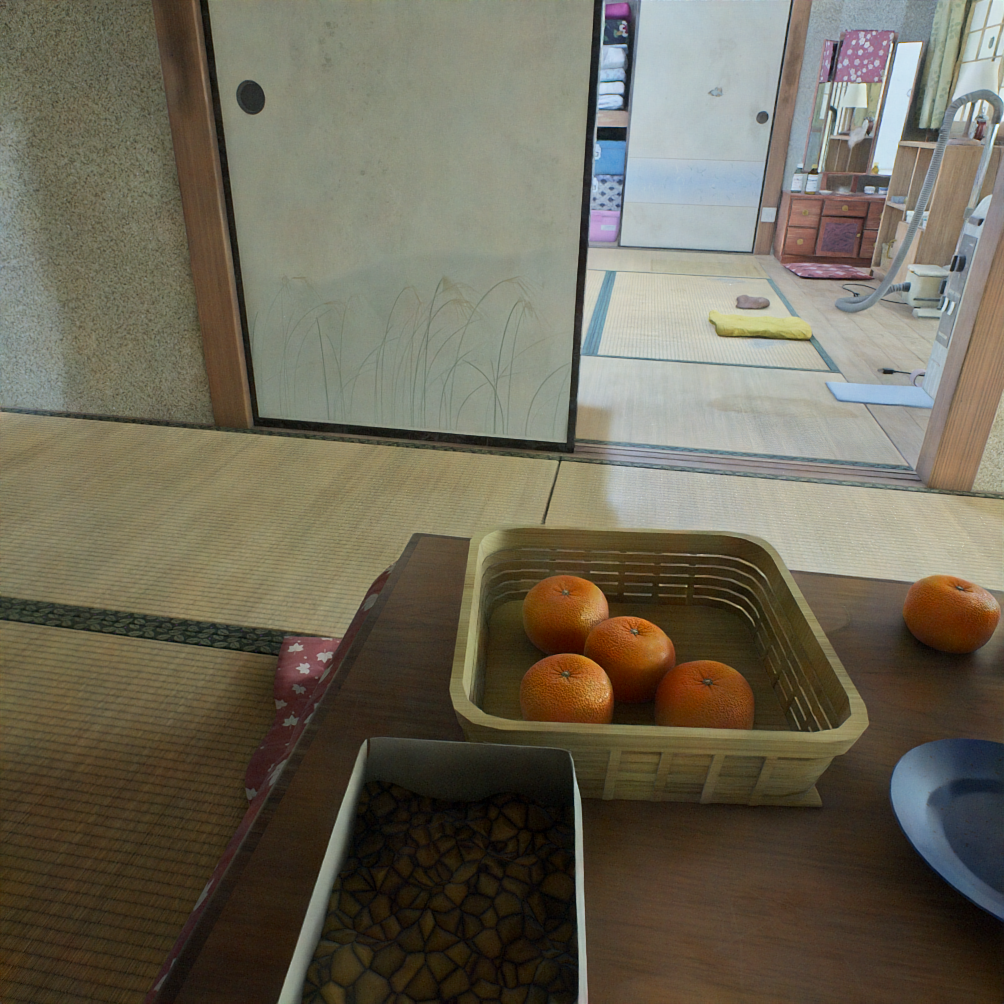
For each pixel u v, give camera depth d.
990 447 1.815
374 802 0.406
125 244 1.962
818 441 2.125
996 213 1.641
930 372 2.154
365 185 1.810
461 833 0.390
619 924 0.385
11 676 1.180
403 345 1.963
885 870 0.417
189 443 2.016
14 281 2.060
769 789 0.444
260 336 2.019
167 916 0.836
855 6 4.426
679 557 0.623
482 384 1.972
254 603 1.369
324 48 1.699
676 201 5.032
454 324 1.917
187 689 1.163
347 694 0.533
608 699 0.479
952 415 1.786
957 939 0.382
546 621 0.549
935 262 3.693
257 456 1.950
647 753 0.428
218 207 1.868
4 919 0.829
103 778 1.005
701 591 0.631
